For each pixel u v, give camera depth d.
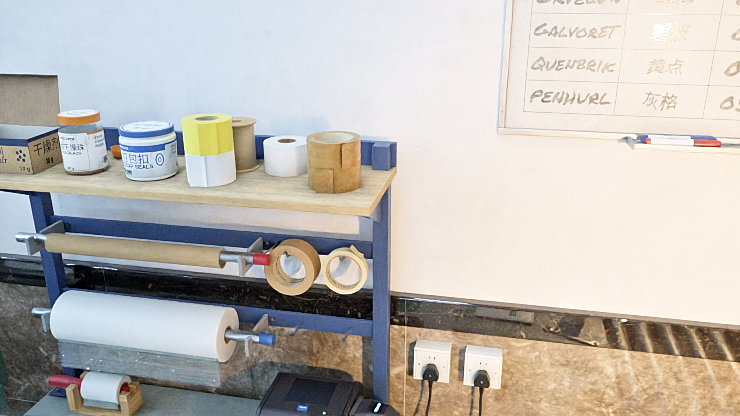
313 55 1.390
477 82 1.336
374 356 1.502
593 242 1.400
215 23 1.412
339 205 1.141
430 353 1.512
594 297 1.443
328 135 1.252
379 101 1.394
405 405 1.628
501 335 1.491
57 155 1.385
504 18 1.282
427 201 1.449
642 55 1.245
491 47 1.306
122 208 1.630
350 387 1.463
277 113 1.454
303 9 1.361
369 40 1.354
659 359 1.439
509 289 1.480
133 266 1.673
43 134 1.337
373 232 1.393
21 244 1.739
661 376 1.452
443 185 1.428
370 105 1.401
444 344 1.532
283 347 1.647
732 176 1.293
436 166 1.417
